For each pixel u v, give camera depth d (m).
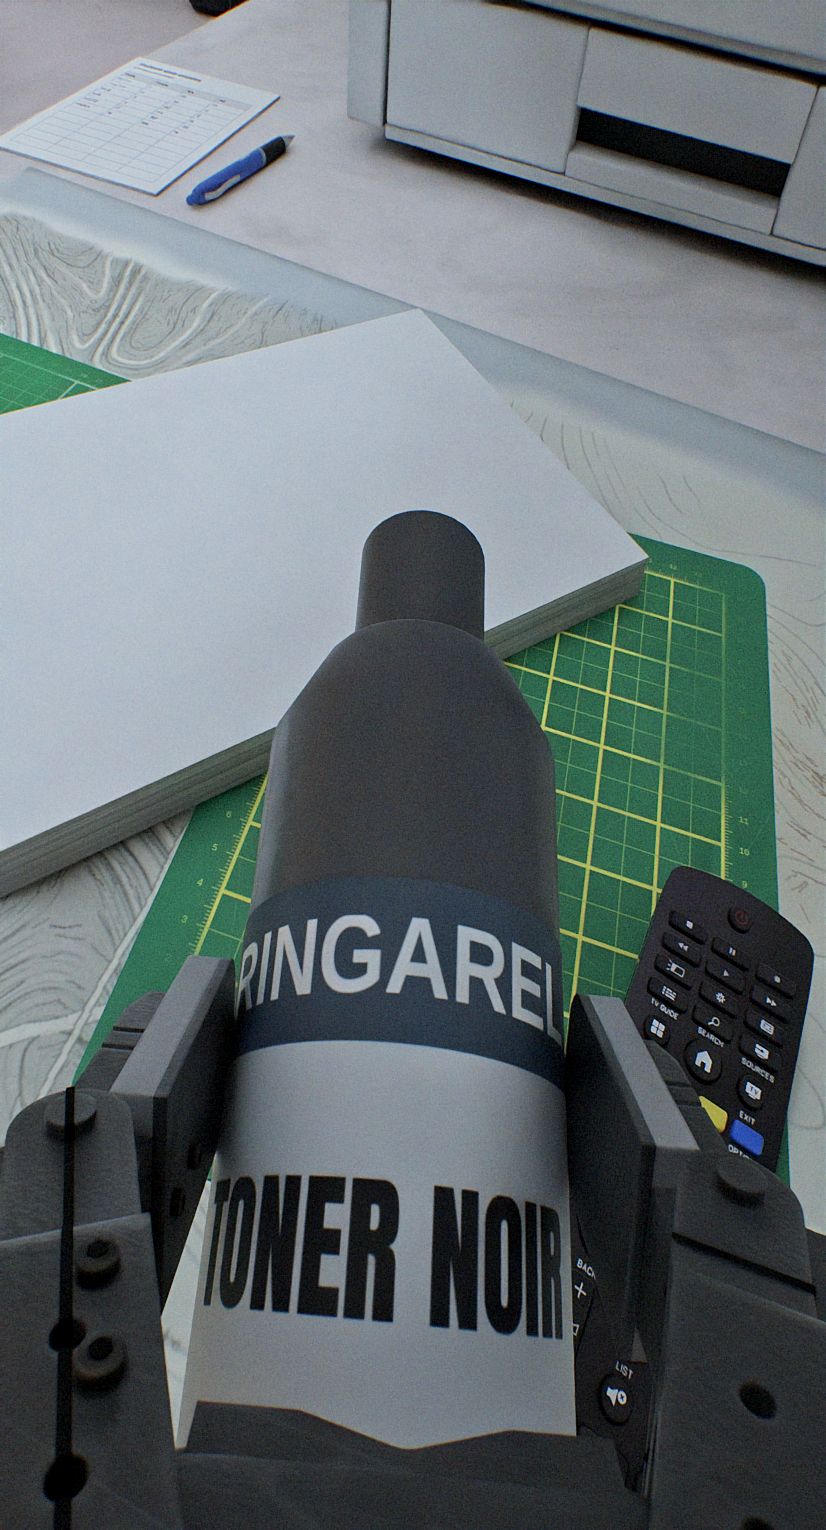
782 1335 0.059
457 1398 0.093
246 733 0.295
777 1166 0.245
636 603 0.382
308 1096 0.107
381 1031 0.108
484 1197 0.103
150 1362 0.052
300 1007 0.113
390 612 0.156
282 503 0.369
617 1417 0.189
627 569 0.366
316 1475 0.053
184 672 0.308
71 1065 0.247
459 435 0.411
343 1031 0.109
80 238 0.543
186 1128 0.099
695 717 0.345
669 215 0.605
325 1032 0.110
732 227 0.594
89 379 0.447
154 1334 0.054
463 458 0.401
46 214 0.559
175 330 0.488
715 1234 0.076
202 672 0.309
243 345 0.485
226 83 0.725
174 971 0.264
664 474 0.447
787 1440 0.051
